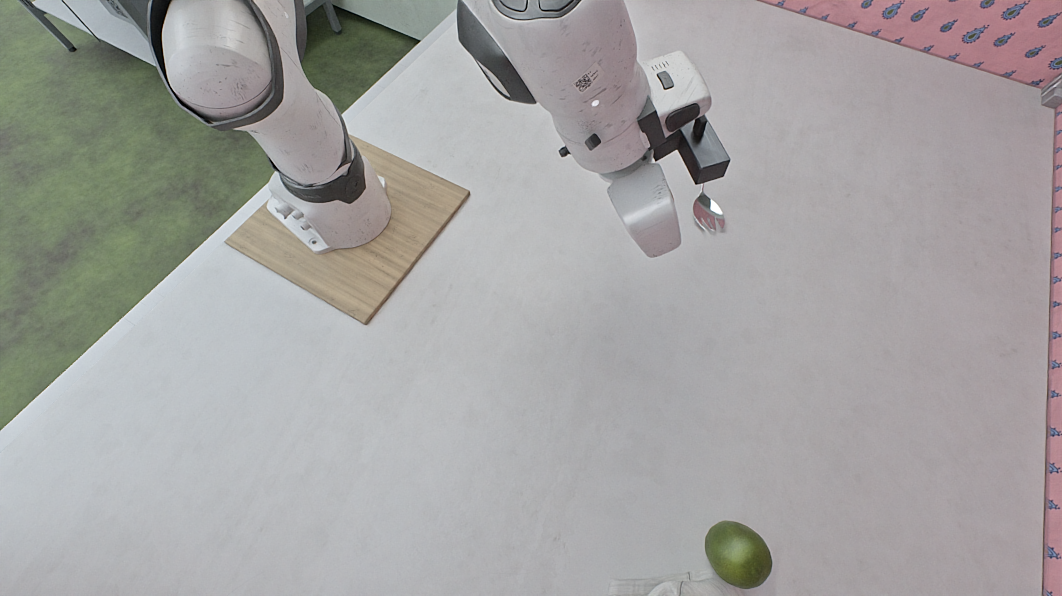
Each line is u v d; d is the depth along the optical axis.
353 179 0.630
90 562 0.531
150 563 0.531
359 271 0.703
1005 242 0.760
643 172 0.414
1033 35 0.882
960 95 0.928
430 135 0.854
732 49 0.986
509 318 0.683
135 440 0.594
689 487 0.577
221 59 0.373
